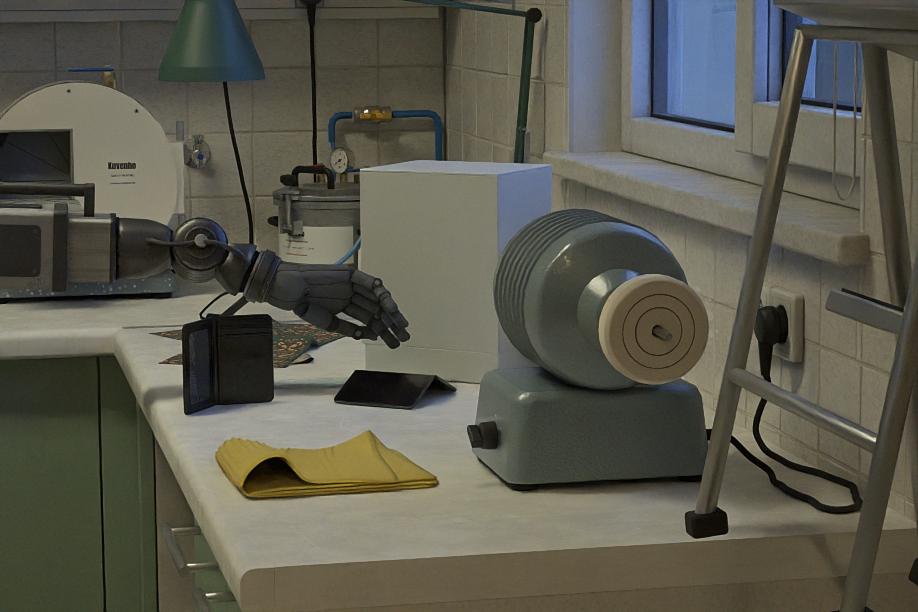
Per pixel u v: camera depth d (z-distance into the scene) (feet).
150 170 11.763
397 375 9.067
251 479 7.536
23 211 8.911
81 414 11.062
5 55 12.653
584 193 10.441
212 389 8.934
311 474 7.505
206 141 12.950
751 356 8.369
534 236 7.663
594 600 6.739
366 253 9.545
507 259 7.733
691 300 6.972
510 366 9.436
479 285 9.327
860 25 6.056
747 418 8.430
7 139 11.709
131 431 11.124
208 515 7.258
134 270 9.056
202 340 8.852
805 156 8.252
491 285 9.303
